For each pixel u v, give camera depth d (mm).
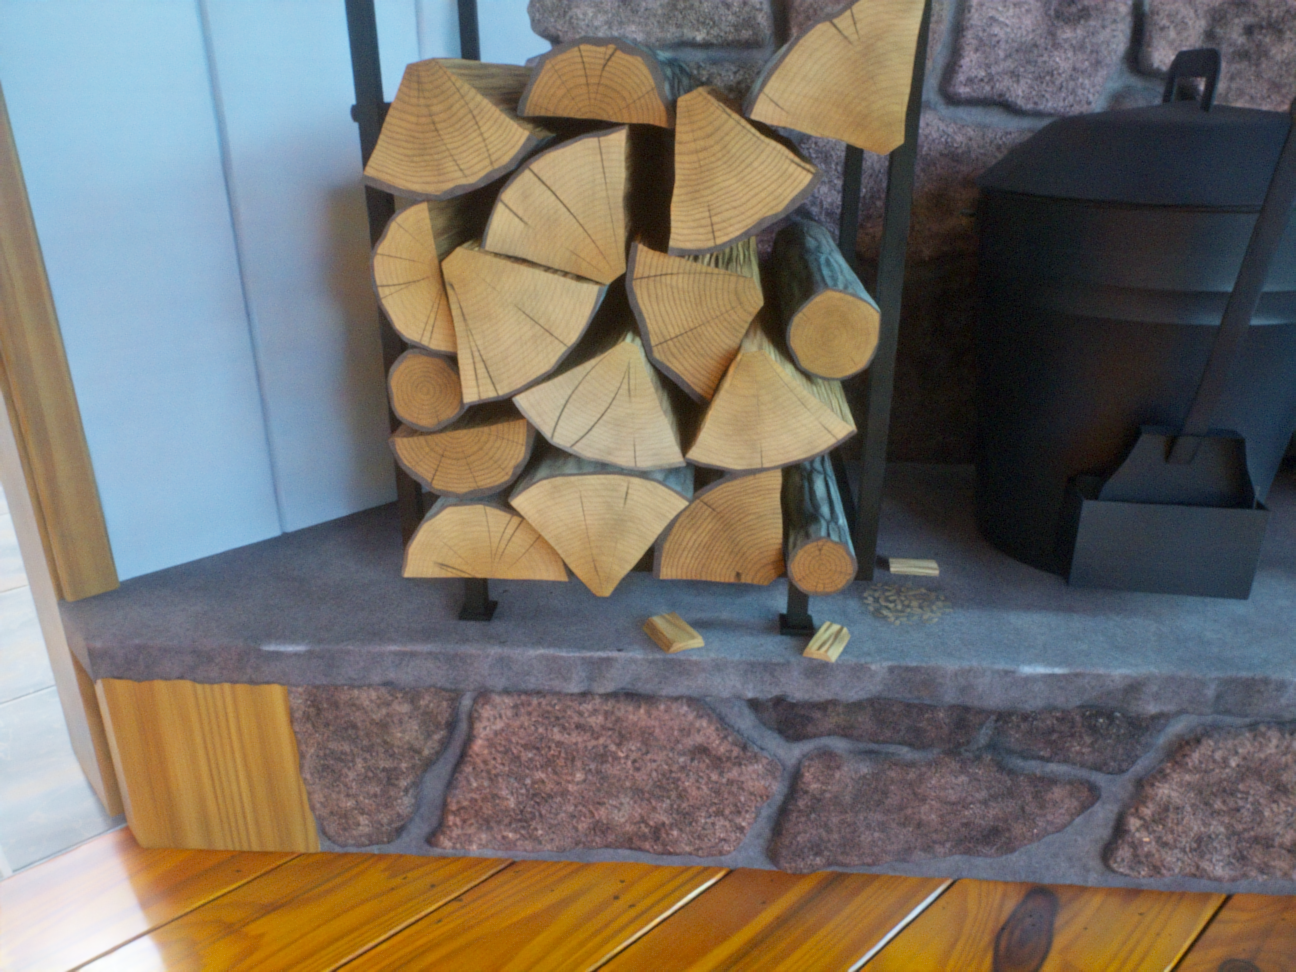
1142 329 772
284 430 961
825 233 941
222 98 841
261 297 910
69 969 795
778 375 653
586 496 700
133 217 821
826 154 1047
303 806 887
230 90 844
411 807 871
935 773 820
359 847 892
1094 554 820
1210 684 757
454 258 648
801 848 861
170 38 804
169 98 815
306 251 926
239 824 899
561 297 653
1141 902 855
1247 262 680
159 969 793
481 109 613
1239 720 800
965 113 1038
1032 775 825
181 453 901
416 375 704
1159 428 781
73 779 1008
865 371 1130
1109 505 803
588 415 680
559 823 862
